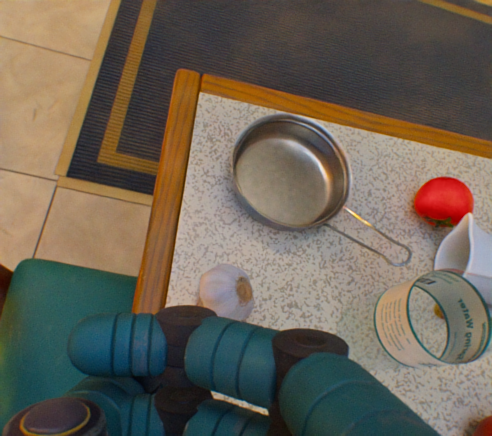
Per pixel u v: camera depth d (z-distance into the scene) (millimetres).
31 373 582
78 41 1338
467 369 443
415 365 338
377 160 506
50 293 624
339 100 1505
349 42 1611
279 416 157
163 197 427
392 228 479
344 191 447
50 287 627
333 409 124
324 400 128
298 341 161
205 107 475
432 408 420
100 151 1233
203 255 417
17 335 596
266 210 449
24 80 1252
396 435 107
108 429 174
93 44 1348
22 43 1291
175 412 181
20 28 1306
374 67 1598
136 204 1206
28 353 590
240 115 482
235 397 169
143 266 401
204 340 171
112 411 180
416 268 469
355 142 507
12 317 605
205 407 184
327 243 454
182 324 176
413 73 1634
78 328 178
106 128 1262
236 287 368
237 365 163
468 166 536
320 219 432
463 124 1606
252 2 1564
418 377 427
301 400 136
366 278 450
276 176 466
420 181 510
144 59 1373
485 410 432
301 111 503
